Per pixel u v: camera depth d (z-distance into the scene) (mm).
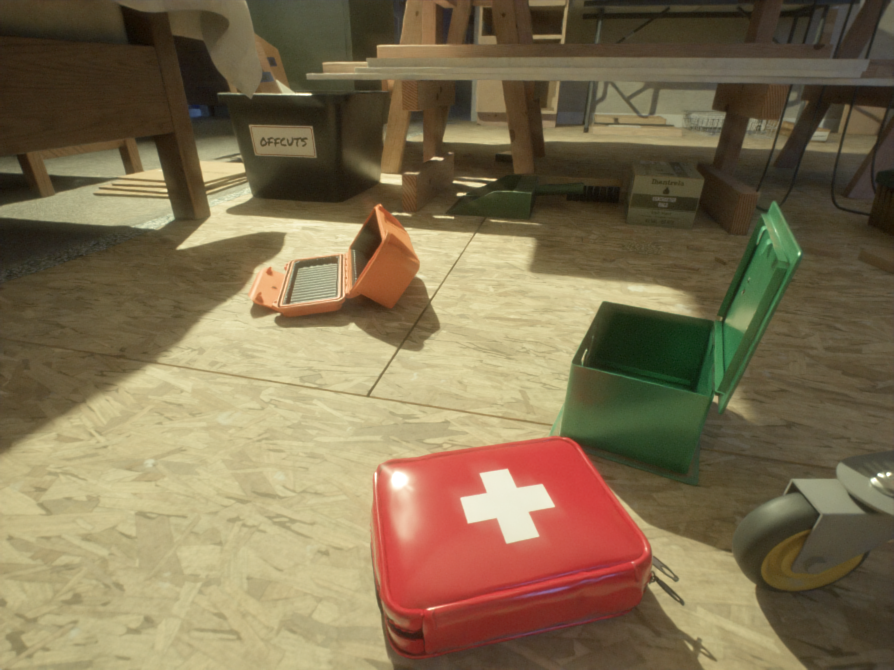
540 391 510
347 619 293
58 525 353
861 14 1605
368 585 313
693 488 389
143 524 355
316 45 1662
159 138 1036
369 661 272
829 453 425
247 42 1016
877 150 1309
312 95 1125
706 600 304
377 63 1089
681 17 3127
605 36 3360
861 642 280
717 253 922
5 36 692
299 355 574
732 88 1123
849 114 1207
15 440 436
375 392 507
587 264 861
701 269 842
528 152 1535
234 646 278
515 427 457
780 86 909
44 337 611
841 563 291
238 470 405
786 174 1731
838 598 305
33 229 1053
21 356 569
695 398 366
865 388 516
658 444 398
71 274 809
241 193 1380
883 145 1298
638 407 391
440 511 300
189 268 835
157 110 970
